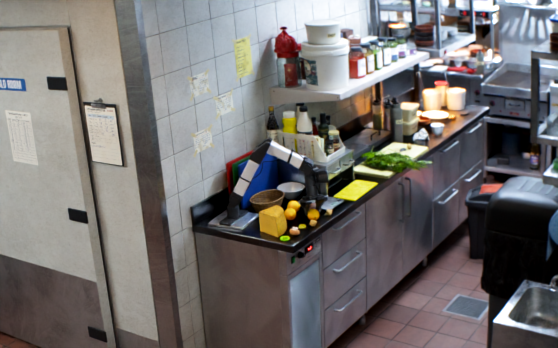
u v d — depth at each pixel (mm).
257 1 4405
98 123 4174
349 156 4571
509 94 6336
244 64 4419
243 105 4483
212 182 4407
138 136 4041
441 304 5070
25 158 4580
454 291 5197
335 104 5221
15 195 4778
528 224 3473
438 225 5429
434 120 5554
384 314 5064
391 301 5202
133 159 4129
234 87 4394
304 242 4011
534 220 3446
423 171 5072
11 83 4412
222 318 4463
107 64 3991
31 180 4621
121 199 4303
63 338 5006
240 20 4324
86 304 4716
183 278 4382
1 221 4977
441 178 5326
